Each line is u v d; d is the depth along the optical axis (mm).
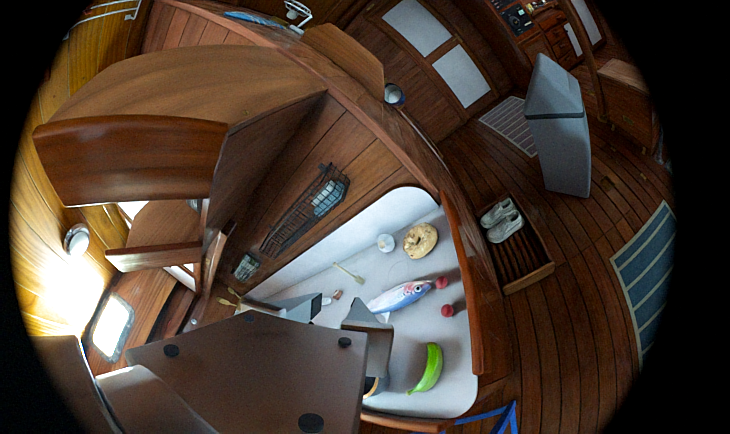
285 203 559
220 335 60
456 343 223
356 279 505
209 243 293
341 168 445
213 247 428
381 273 480
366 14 1360
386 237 488
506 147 1299
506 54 1055
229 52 153
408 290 332
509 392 418
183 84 89
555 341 384
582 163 408
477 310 206
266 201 568
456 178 1731
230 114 113
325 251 664
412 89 1981
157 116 65
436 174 641
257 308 106
